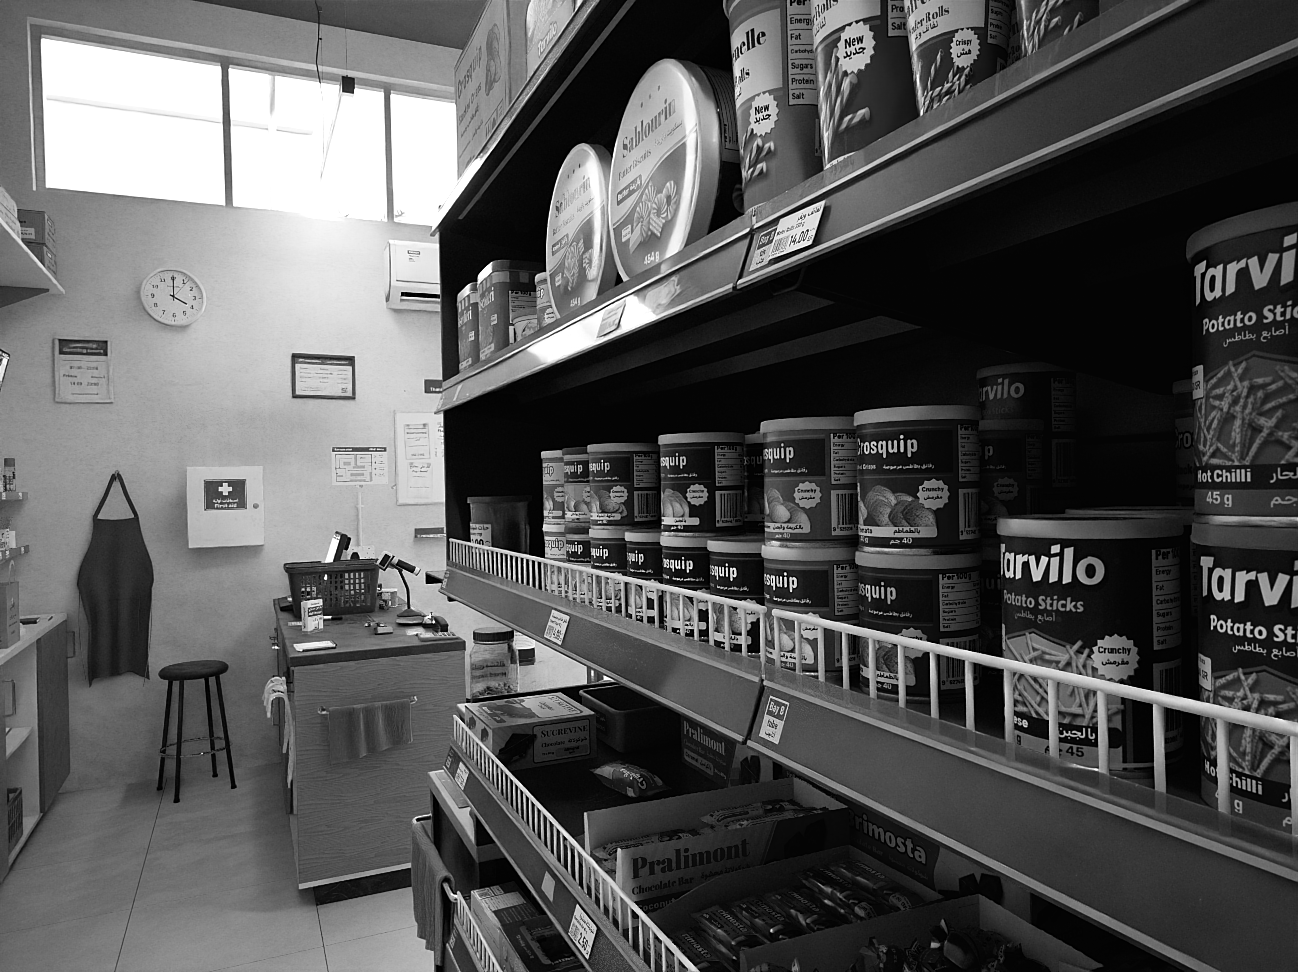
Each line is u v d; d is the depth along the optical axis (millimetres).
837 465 592
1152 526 387
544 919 1354
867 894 830
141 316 4652
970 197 398
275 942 2956
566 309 961
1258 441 320
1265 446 318
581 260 916
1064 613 397
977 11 450
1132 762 388
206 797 4380
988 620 570
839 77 534
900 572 528
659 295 697
